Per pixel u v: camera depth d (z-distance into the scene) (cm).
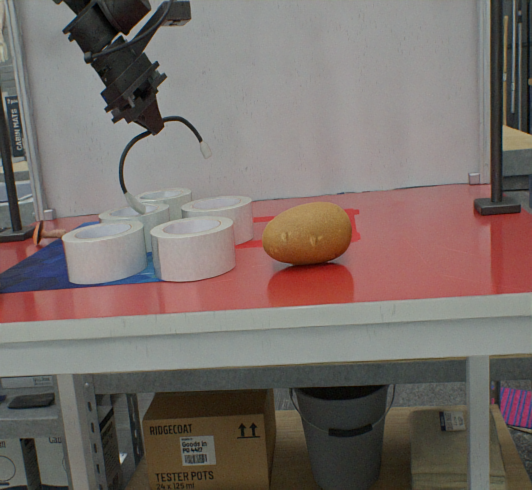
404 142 120.5
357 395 186.5
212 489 177.0
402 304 63.7
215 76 121.7
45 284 83.1
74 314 70.4
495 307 62.5
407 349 65.7
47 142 128.6
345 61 118.3
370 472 170.3
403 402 240.7
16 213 114.0
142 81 84.9
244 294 70.6
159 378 155.6
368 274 72.7
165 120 91.7
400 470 178.0
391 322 64.3
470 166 118.7
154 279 79.9
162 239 77.4
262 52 120.0
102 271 80.4
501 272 68.3
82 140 128.0
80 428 135.5
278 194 125.2
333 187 124.0
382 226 93.9
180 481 177.4
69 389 133.7
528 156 132.5
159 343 69.3
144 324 67.9
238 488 176.2
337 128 121.7
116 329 68.5
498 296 62.3
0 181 231.8
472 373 121.3
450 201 105.4
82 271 80.7
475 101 116.1
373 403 163.5
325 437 166.0
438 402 237.9
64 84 126.1
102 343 70.2
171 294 73.5
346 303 64.6
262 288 72.0
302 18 117.2
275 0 117.0
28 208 150.9
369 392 183.7
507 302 62.3
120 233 82.1
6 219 152.6
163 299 72.0
